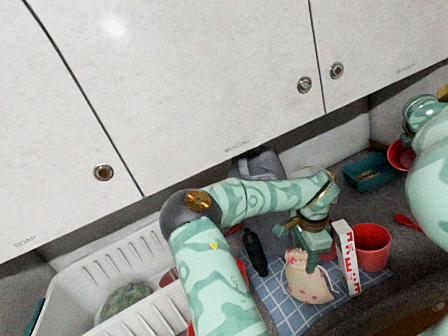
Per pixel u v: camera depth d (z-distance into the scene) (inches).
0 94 17.58
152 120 20.97
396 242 31.83
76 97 18.83
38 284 35.34
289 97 23.94
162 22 18.78
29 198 20.31
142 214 40.53
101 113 19.68
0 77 17.30
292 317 28.28
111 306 33.23
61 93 18.47
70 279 34.80
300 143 44.77
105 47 18.28
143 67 19.43
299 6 21.30
